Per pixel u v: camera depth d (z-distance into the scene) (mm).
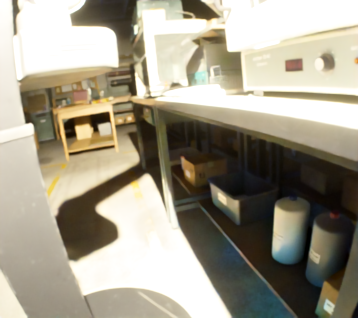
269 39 514
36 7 359
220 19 1431
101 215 2092
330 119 260
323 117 276
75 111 3959
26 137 347
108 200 2384
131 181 2831
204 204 1688
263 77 636
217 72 1145
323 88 445
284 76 552
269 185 1463
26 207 359
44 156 4743
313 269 860
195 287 1216
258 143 1845
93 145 4223
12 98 333
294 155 3004
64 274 418
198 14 7378
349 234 771
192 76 1326
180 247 1569
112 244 1661
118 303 821
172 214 1744
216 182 1675
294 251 990
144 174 3019
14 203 344
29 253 367
